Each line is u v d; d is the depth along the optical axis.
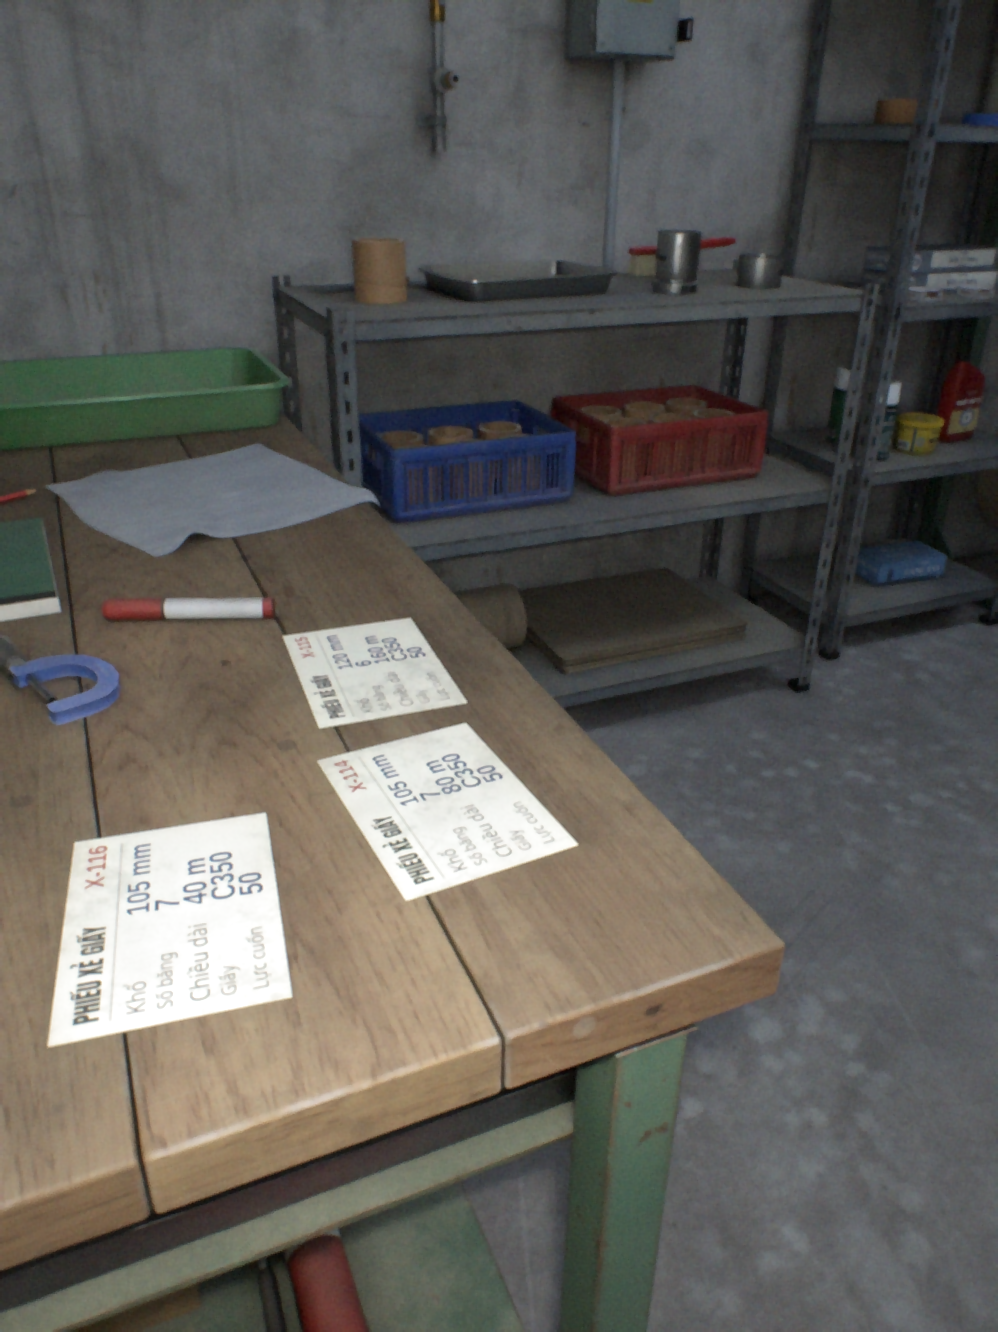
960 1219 1.272
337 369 1.682
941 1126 1.392
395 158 2.077
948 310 2.295
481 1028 0.452
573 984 0.477
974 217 2.685
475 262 2.237
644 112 2.244
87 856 0.554
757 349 2.634
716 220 2.428
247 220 2.016
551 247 2.292
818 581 2.342
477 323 1.748
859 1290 1.192
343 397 1.707
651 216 2.357
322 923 0.511
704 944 0.502
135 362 1.490
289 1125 0.417
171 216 1.959
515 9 2.047
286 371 2.098
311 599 0.864
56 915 0.513
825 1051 1.504
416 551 1.891
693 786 2.113
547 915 0.518
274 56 1.913
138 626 0.812
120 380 1.490
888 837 1.968
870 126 2.196
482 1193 1.293
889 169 2.560
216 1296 0.989
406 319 1.695
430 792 0.613
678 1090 0.575
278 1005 0.462
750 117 2.350
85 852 0.557
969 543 3.286
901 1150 1.358
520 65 2.097
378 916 0.516
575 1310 0.682
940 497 3.035
